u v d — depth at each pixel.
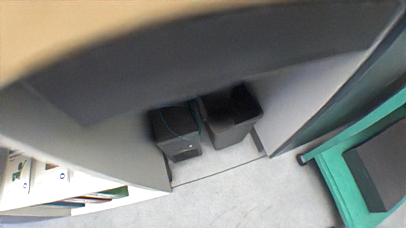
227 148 0.962
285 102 0.549
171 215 0.805
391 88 0.497
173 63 0.116
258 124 0.835
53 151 0.170
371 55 0.221
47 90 0.096
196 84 0.144
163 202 0.840
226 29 0.104
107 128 0.342
